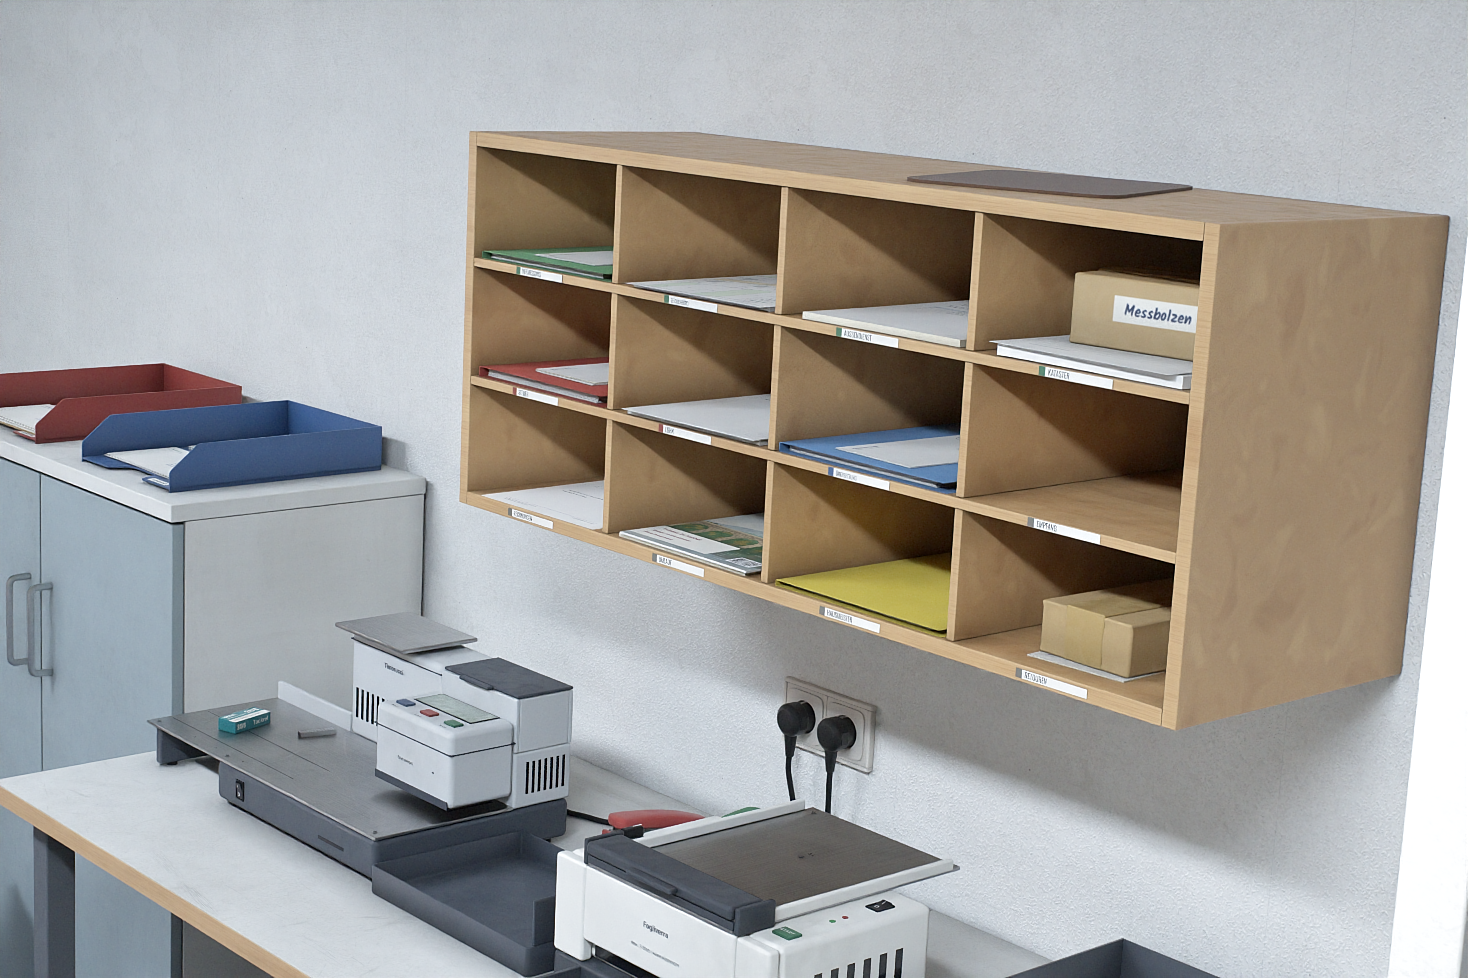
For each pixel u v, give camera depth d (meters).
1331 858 2.381
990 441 2.255
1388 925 2.338
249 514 3.313
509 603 3.391
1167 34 2.438
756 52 2.900
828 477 2.493
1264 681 2.150
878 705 2.846
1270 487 2.103
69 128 4.262
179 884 2.751
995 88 2.618
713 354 2.709
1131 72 2.477
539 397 2.719
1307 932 2.411
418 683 3.010
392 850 2.772
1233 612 2.100
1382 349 2.179
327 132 3.632
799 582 2.448
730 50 2.935
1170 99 2.443
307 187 3.689
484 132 2.756
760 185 2.711
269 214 3.780
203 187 3.927
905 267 2.513
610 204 2.908
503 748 2.854
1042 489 2.306
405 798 2.892
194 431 3.600
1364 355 2.162
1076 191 2.237
